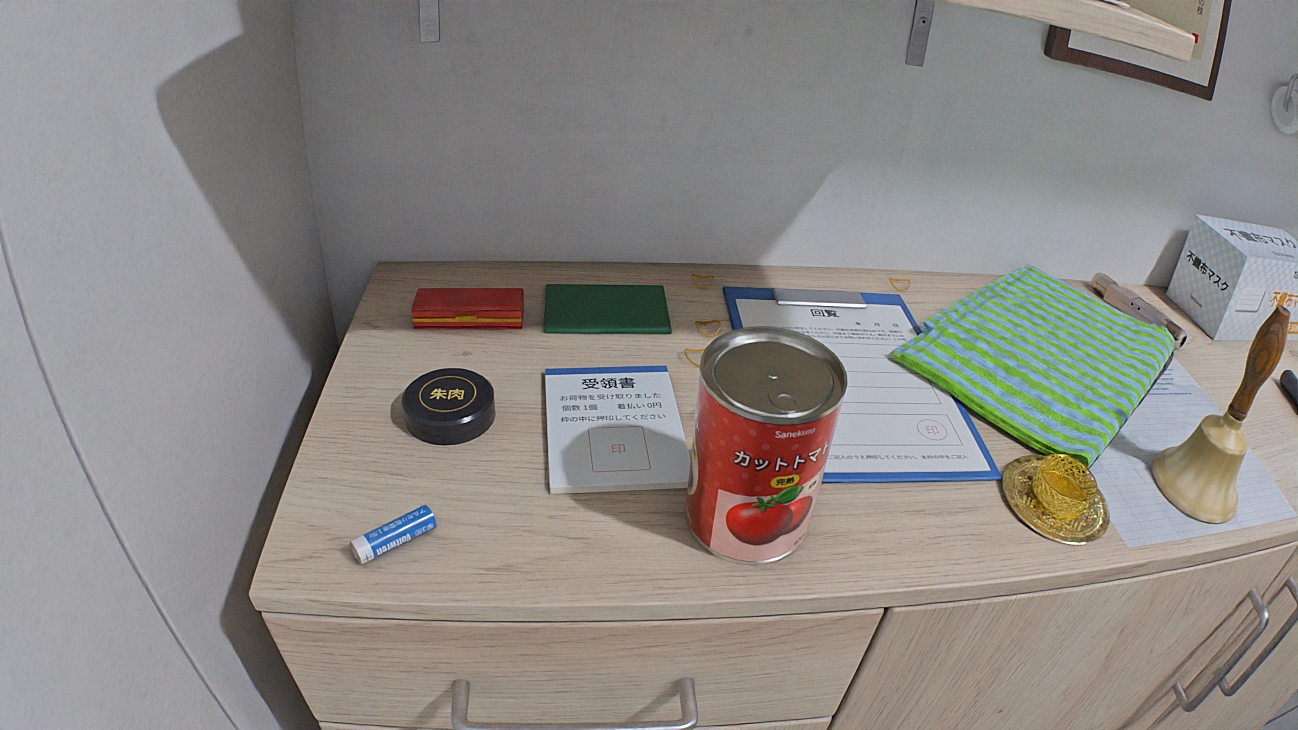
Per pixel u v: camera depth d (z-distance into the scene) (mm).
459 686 425
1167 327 641
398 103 592
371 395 520
